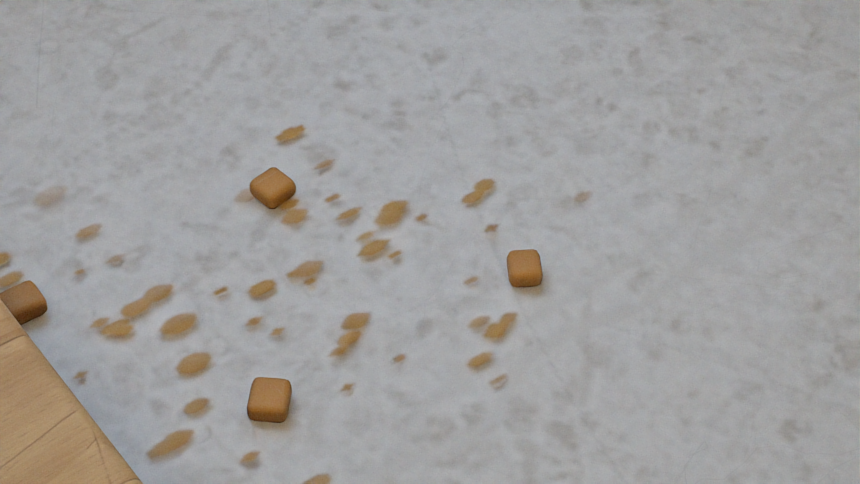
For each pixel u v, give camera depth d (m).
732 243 0.425
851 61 0.463
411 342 0.407
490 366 0.403
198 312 0.413
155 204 0.435
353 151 0.445
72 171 0.442
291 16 0.476
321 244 0.426
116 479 0.362
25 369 0.380
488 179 0.437
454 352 0.405
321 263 0.422
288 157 0.444
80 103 0.457
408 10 0.477
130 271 0.421
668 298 0.414
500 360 0.404
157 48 0.469
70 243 0.427
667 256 0.422
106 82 0.461
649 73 0.461
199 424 0.394
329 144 0.447
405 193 0.436
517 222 0.430
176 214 0.432
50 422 0.371
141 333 0.410
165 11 0.478
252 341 0.408
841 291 0.415
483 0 0.479
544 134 0.448
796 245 0.424
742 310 0.412
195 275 0.420
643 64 0.463
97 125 0.452
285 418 0.392
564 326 0.410
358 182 0.438
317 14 0.477
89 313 0.414
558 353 0.405
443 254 0.424
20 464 0.365
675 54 0.465
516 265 0.415
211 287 0.418
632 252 0.423
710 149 0.444
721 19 0.474
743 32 0.470
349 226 0.429
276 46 0.469
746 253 0.423
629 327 0.409
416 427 0.392
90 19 0.476
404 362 0.404
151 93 0.459
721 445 0.388
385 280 0.419
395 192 0.436
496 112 0.453
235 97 0.457
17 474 0.363
